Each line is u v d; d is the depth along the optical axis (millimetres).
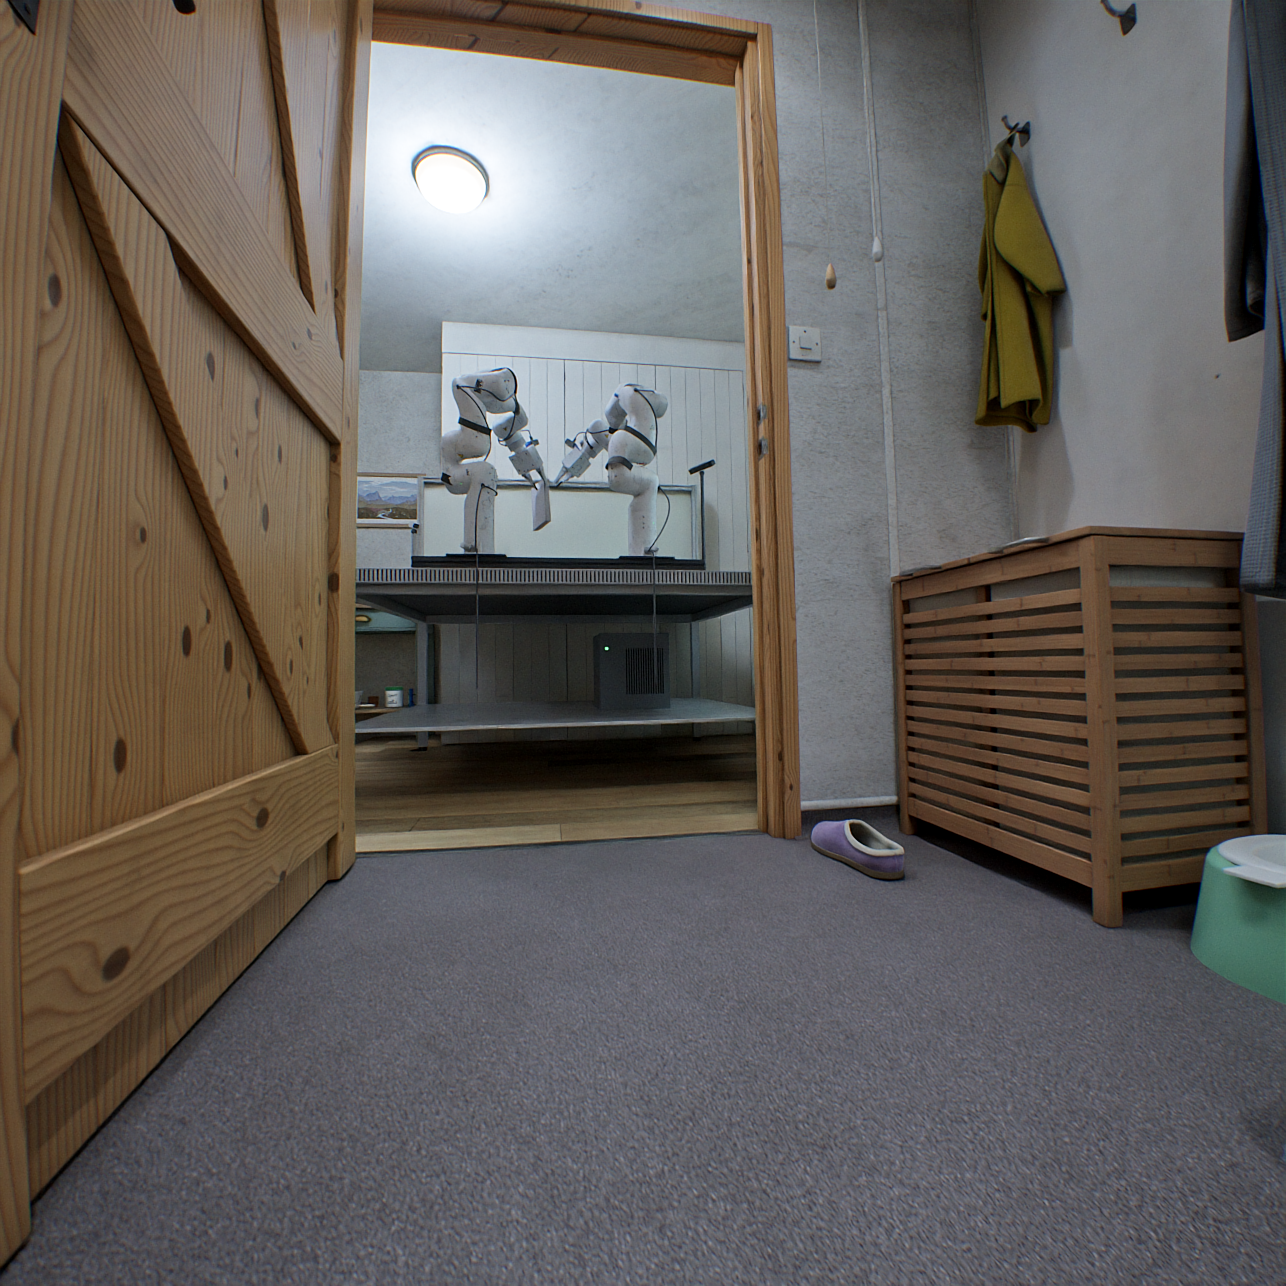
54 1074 412
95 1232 391
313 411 990
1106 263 1217
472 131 2012
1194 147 1025
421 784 2055
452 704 2865
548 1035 636
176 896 580
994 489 1494
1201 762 913
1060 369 1346
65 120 432
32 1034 395
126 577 542
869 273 1467
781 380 1396
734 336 3376
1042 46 1345
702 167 2189
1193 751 895
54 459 452
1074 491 1318
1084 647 891
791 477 1405
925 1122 497
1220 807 916
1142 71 1110
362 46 1220
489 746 3036
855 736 1400
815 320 1436
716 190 2302
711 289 2939
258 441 822
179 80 602
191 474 634
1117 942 804
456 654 3096
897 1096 530
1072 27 1260
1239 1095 502
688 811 1626
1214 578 934
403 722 1932
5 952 377
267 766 846
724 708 2332
